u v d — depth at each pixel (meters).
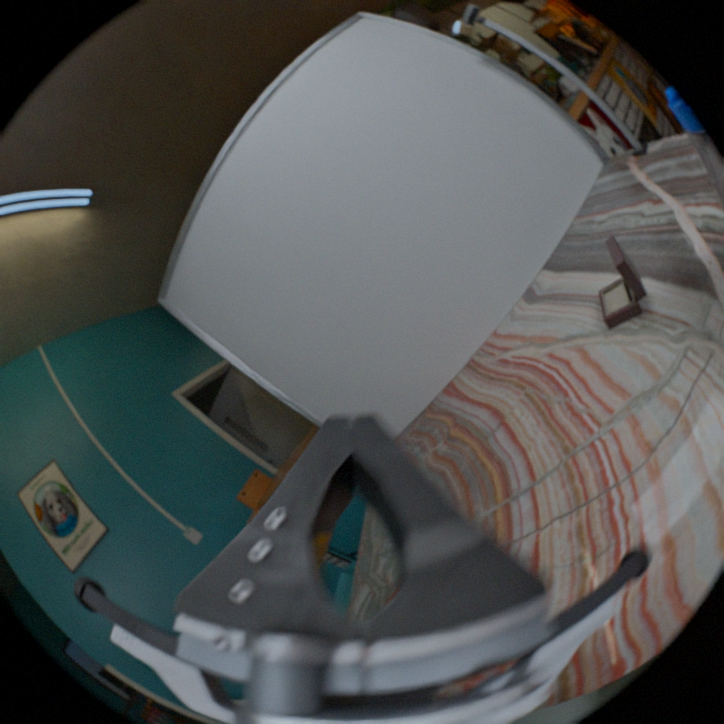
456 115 0.416
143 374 1.795
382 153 0.501
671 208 0.112
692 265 0.089
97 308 1.608
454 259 0.576
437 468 0.489
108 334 1.739
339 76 0.404
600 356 0.254
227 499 1.535
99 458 1.033
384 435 0.086
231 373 2.826
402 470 0.071
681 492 0.059
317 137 0.501
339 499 0.079
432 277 0.603
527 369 0.413
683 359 0.107
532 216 0.488
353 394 0.758
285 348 0.740
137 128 0.789
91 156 0.613
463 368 0.669
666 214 0.129
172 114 0.950
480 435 0.434
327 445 0.083
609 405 0.206
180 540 1.074
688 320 0.103
